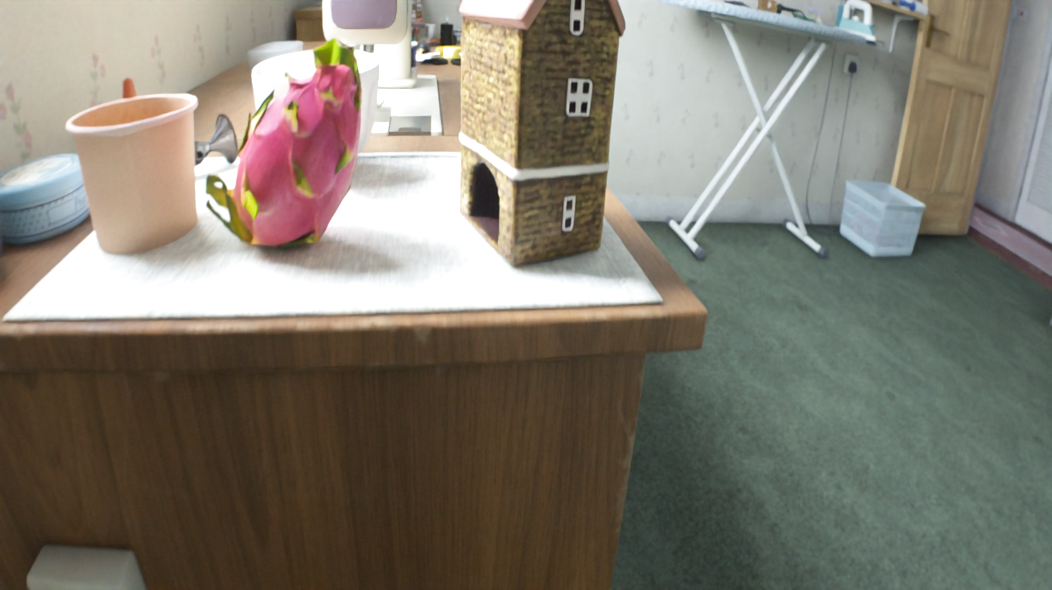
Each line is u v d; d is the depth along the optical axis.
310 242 0.362
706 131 2.754
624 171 2.732
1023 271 2.826
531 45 0.308
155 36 0.713
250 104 0.724
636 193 2.785
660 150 2.736
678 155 2.765
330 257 0.346
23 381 0.262
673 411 1.574
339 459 0.324
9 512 0.285
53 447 0.279
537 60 0.313
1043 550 1.111
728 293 2.227
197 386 0.289
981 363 1.889
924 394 1.698
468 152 0.388
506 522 0.367
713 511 1.264
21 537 0.293
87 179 0.304
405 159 0.530
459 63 1.091
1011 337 2.093
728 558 1.149
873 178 3.085
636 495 1.299
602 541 0.393
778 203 2.977
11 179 0.325
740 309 2.120
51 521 0.295
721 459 1.416
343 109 0.322
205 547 0.326
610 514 0.385
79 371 0.259
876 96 2.903
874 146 3.012
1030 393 1.721
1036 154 3.513
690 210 2.863
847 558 1.141
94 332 0.254
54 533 0.298
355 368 0.295
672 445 1.454
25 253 0.315
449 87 0.881
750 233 2.829
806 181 2.983
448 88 0.873
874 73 2.851
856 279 2.466
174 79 0.790
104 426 0.283
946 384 1.755
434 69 1.036
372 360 0.295
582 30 0.322
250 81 0.879
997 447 1.462
